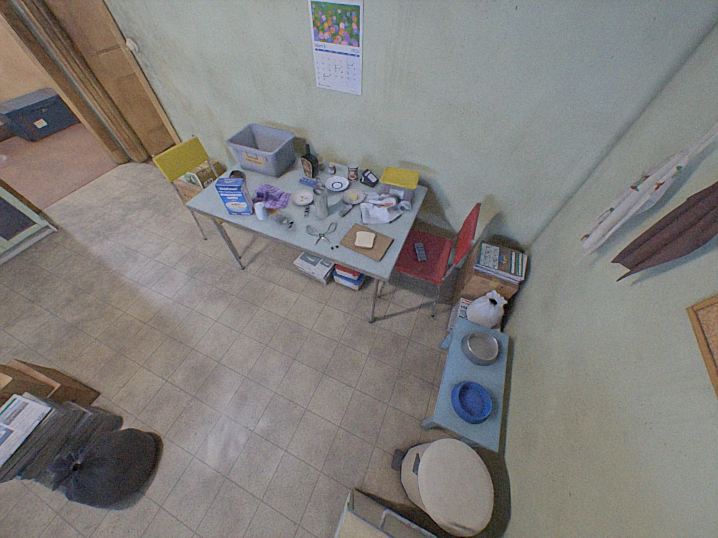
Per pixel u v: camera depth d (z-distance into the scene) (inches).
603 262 39.84
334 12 50.74
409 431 61.14
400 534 34.19
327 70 59.22
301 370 69.08
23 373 57.41
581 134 49.18
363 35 51.70
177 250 93.16
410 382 67.54
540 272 59.49
